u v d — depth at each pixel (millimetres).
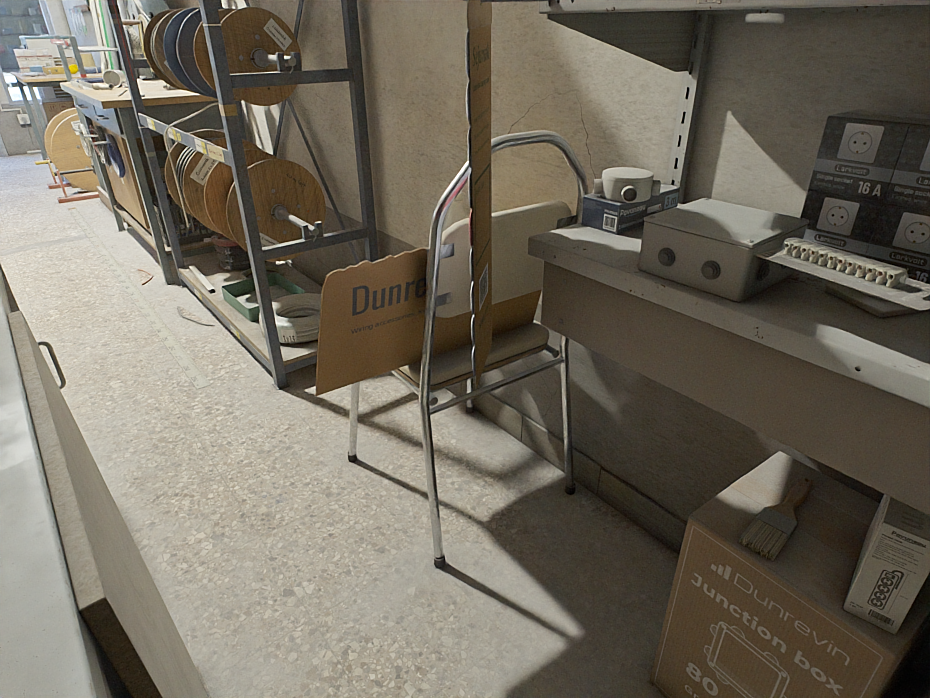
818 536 888
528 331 1417
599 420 1505
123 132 2598
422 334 1244
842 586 809
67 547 413
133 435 1845
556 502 1575
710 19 975
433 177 1749
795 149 944
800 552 862
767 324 673
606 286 870
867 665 756
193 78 2061
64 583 379
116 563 534
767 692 908
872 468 648
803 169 943
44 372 685
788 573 829
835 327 657
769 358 703
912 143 710
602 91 1195
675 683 1082
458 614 1278
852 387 638
